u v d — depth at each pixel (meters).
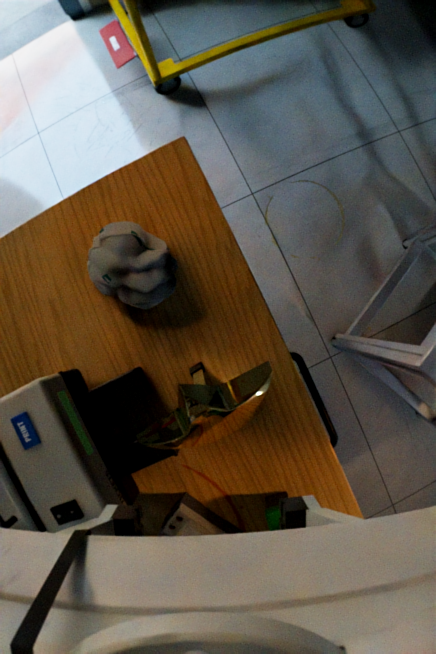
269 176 1.307
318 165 1.302
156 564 0.094
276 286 1.312
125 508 0.153
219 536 0.111
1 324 0.466
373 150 1.295
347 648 0.057
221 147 1.310
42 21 1.322
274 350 0.457
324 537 0.105
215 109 1.309
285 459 0.458
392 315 1.302
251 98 1.305
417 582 0.078
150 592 0.081
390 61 1.286
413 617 0.052
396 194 1.295
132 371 0.440
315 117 1.299
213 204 0.456
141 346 0.461
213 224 0.457
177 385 0.461
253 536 0.109
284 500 0.157
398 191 1.295
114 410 0.442
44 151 1.329
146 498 0.464
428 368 0.611
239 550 0.101
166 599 0.079
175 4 1.306
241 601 0.078
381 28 1.284
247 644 0.050
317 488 0.458
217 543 0.106
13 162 1.333
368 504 1.313
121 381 0.440
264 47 1.300
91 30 1.317
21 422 0.356
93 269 0.436
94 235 0.461
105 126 1.321
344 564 0.089
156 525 0.464
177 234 0.458
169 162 0.457
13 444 0.361
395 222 1.297
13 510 0.348
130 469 0.441
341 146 1.298
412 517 0.109
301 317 1.311
